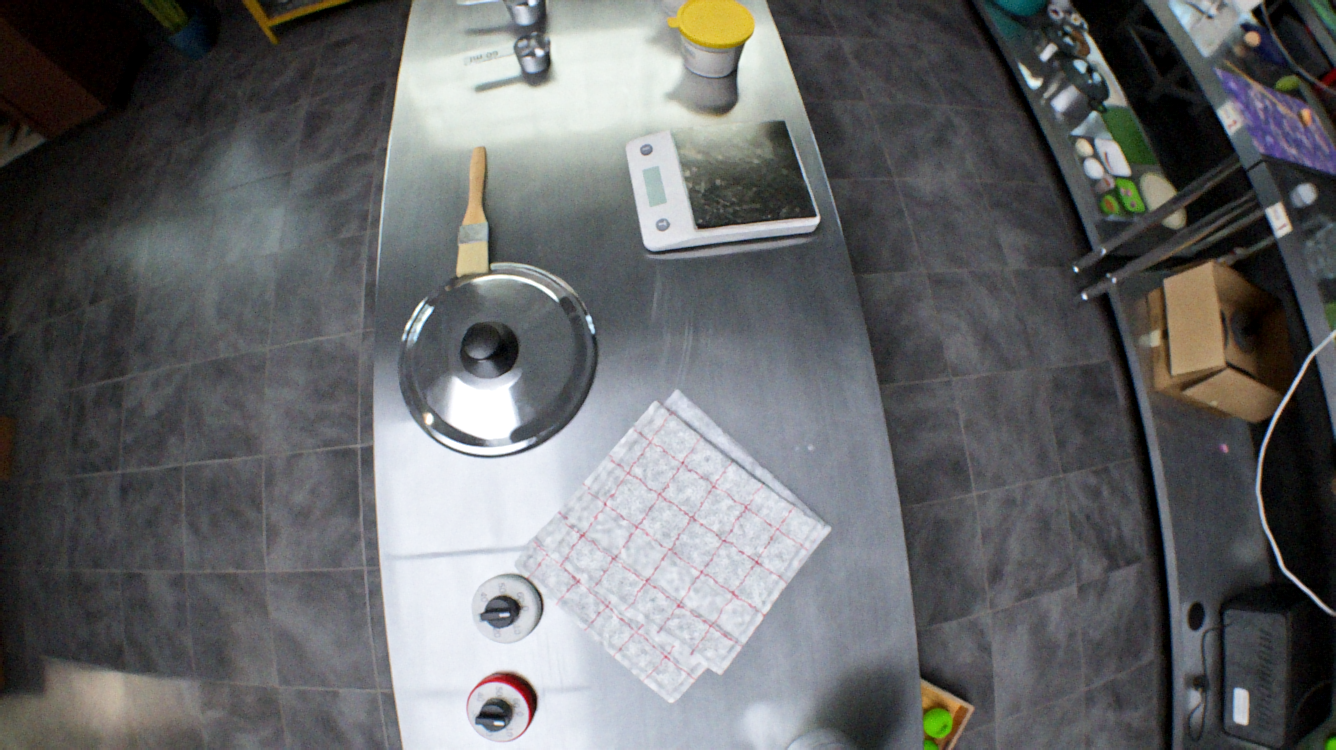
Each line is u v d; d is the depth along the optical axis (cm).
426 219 63.7
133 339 145.6
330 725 121.9
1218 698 101.2
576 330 59.1
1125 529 132.3
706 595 53.1
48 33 117.5
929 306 146.7
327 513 134.3
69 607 125.5
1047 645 125.8
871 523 56.0
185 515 133.4
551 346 58.1
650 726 51.6
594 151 65.6
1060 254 151.5
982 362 143.2
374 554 132.2
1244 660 93.9
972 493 135.4
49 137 156.2
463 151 65.9
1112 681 122.5
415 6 72.9
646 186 62.6
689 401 58.1
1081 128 140.4
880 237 151.2
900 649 53.1
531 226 63.3
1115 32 172.6
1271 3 155.0
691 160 61.5
